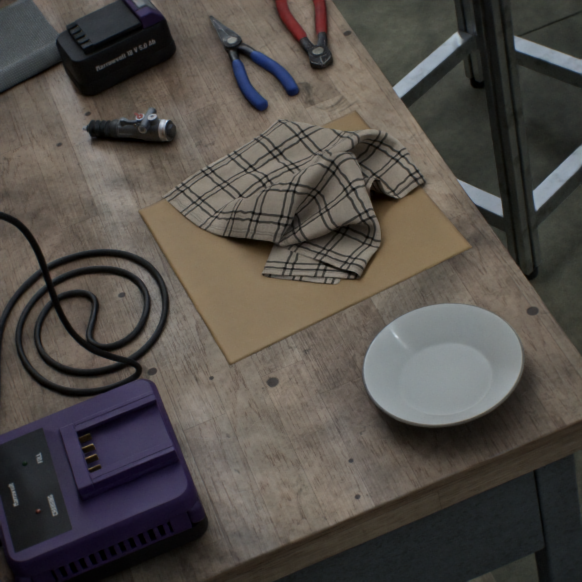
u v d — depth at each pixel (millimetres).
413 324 1350
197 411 1367
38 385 1434
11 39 1855
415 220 1482
